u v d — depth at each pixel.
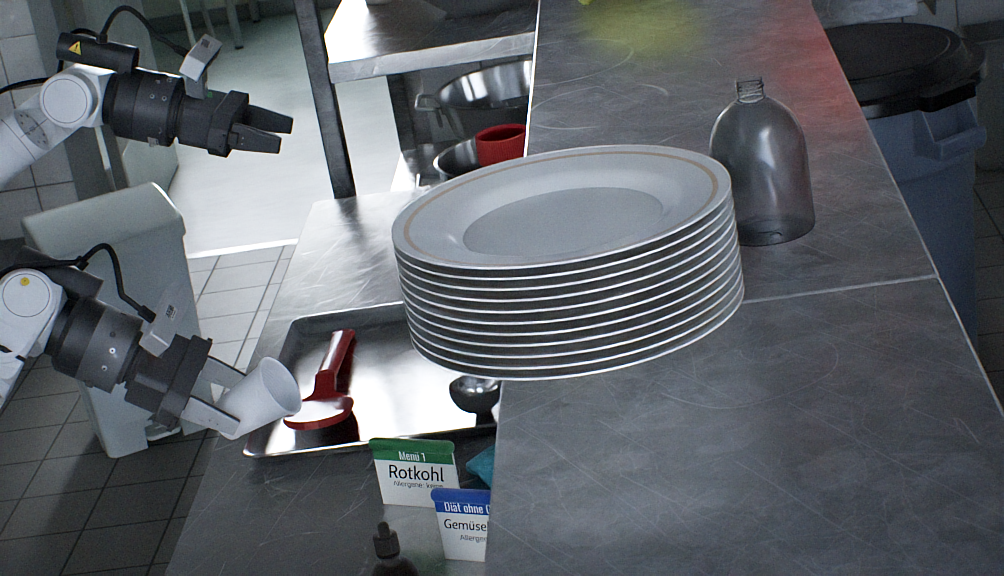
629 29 2.351
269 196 6.313
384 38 3.227
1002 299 4.555
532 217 1.482
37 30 5.578
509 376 1.386
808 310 1.458
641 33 2.322
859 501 1.173
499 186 1.534
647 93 2.078
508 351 1.387
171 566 2.067
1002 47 5.232
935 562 1.094
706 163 1.484
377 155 6.540
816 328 1.424
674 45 2.244
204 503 2.197
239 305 5.401
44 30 5.577
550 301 1.373
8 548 4.220
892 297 1.454
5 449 4.733
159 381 2.050
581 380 1.409
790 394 1.328
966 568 1.082
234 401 2.081
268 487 2.208
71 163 5.724
